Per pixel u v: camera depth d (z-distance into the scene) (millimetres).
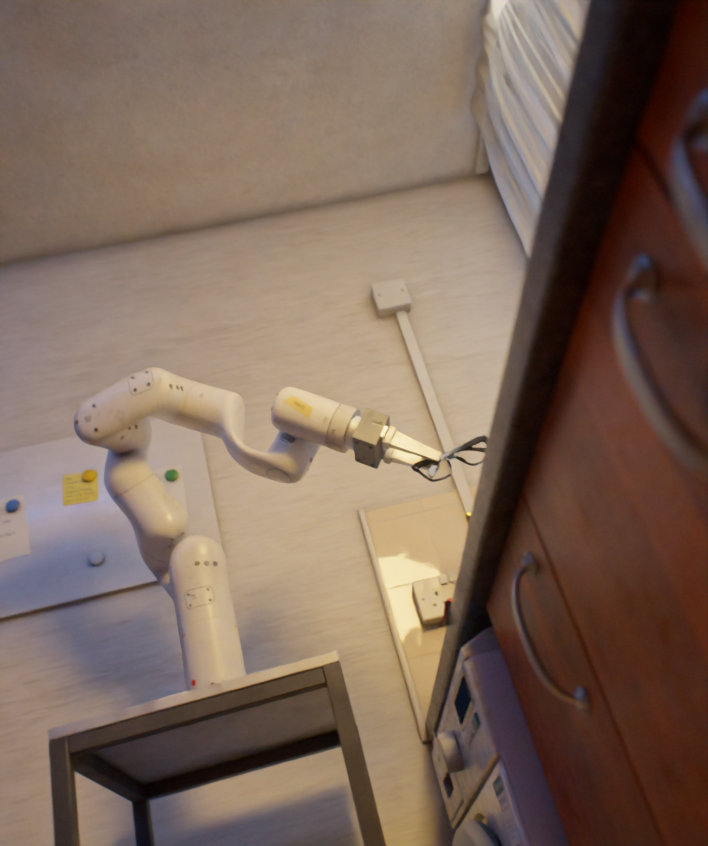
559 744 867
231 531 1919
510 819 982
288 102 2127
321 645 1784
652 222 463
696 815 578
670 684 571
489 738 992
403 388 2112
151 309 2249
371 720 1706
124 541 1897
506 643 993
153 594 1846
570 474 667
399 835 1600
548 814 949
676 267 449
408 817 1615
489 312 2230
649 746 632
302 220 2406
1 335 2210
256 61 2015
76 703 1731
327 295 2266
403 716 1709
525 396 667
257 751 1526
